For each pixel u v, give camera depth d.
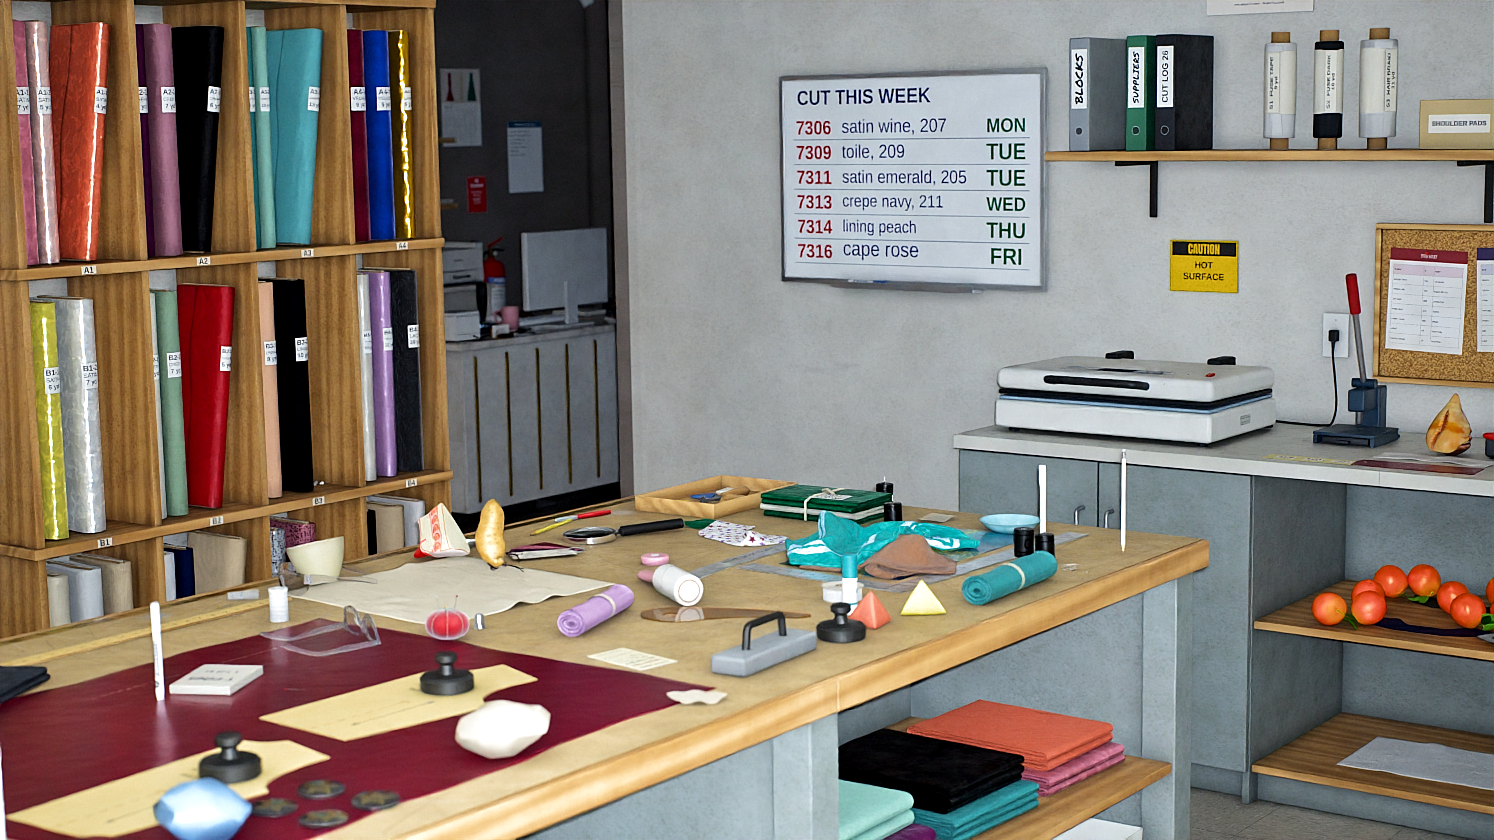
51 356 4.975
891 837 3.451
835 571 3.762
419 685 3.043
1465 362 5.448
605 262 9.912
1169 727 3.998
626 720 2.855
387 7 5.714
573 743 2.753
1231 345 5.843
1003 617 3.412
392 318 5.894
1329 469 5.034
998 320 6.278
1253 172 5.745
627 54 7.003
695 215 6.913
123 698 3.005
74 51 5.079
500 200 12.166
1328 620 5.147
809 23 6.555
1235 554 5.216
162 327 5.252
